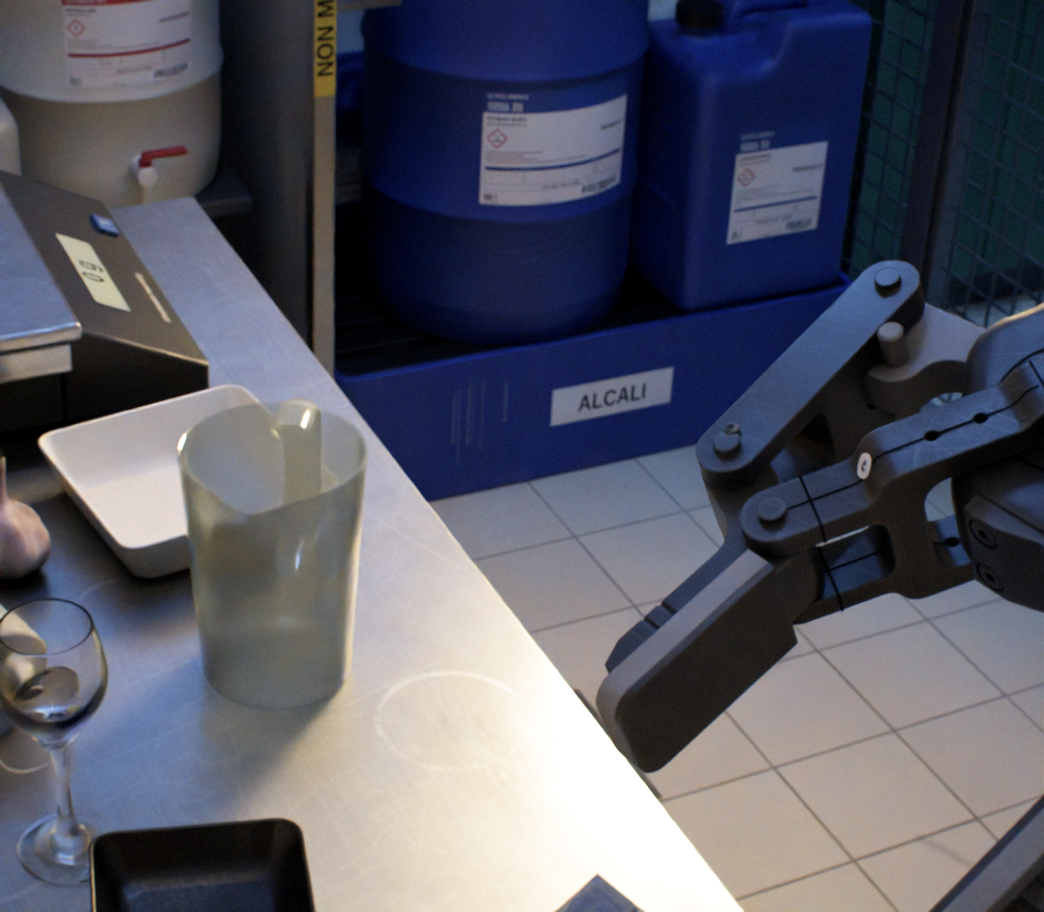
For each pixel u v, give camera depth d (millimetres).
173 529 1152
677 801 2315
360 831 944
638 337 2855
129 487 1189
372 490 1203
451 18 2550
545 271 2743
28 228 1324
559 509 2843
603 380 2867
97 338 1210
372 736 1005
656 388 2918
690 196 2810
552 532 2791
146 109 2488
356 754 992
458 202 2682
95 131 2481
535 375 2807
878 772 2375
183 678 1037
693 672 330
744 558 334
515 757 997
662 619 336
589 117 2649
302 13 2436
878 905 2177
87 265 1311
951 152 2795
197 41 2505
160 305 1312
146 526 1154
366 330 2827
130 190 2538
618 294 2912
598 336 2822
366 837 940
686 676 329
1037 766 2395
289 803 958
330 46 2396
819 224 2931
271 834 911
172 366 1243
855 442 369
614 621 2617
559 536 2784
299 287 2652
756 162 2816
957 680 2539
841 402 360
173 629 1073
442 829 948
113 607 1088
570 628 2599
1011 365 345
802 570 340
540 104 2605
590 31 2580
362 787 971
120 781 965
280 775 976
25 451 1222
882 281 365
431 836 943
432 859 930
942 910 279
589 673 2519
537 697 1039
